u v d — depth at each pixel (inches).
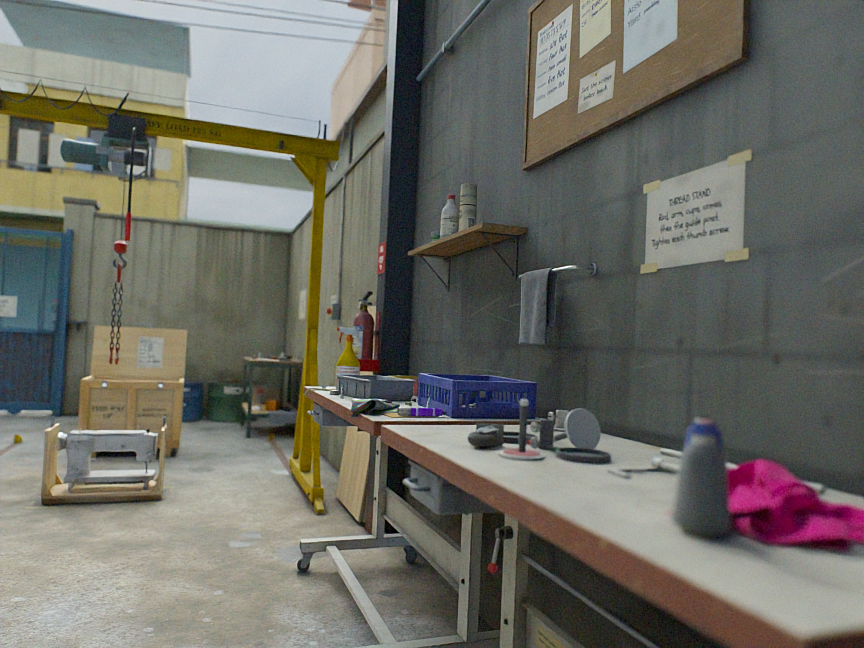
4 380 273.92
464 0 110.85
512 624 62.38
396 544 111.13
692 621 23.21
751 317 49.47
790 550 27.61
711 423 38.14
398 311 129.02
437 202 118.41
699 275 54.89
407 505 98.04
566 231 75.51
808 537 27.86
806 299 45.05
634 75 63.97
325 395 94.20
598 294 68.74
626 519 31.54
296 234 300.15
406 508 99.42
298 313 280.29
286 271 318.24
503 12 95.44
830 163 43.86
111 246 291.54
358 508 135.86
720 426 51.81
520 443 48.27
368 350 127.73
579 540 30.19
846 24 43.29
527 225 84.76
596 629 65.95
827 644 19.30
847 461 41.60
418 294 126.00
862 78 42.02
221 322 307.39
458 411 72.31
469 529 73.14
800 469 44.79
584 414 53.72
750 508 29.81
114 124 148.44
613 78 67.23
